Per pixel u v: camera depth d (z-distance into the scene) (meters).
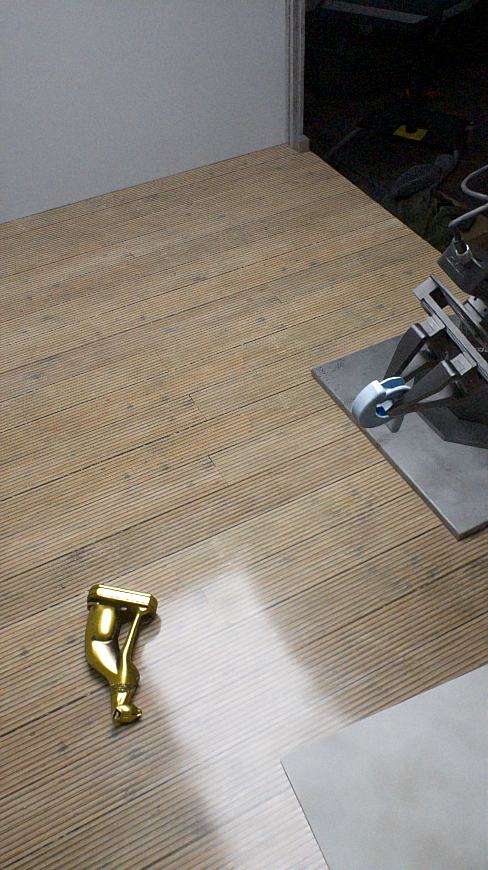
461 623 0.939
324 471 1.110
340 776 0.819
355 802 0.801
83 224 1.581
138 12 1.457
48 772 0.835
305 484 1.095
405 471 1.086
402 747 0.837
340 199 1.612
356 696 0.881
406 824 0.785
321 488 1.089
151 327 1.347
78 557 1.024
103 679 0.906
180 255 1.493
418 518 1.048
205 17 1.521
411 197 2.554
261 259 1.475
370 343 1.297
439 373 0.723
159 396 1.228
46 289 1.433
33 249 1.525
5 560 1.025
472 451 1.107
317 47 3.839
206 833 0.788
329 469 1.113
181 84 1.585
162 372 1.266
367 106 3.953
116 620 0.922
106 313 1.378
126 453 1.147
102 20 1.437
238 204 1.613
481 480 1.071
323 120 3.859
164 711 0.877
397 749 0.836
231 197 1.633
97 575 1.004
